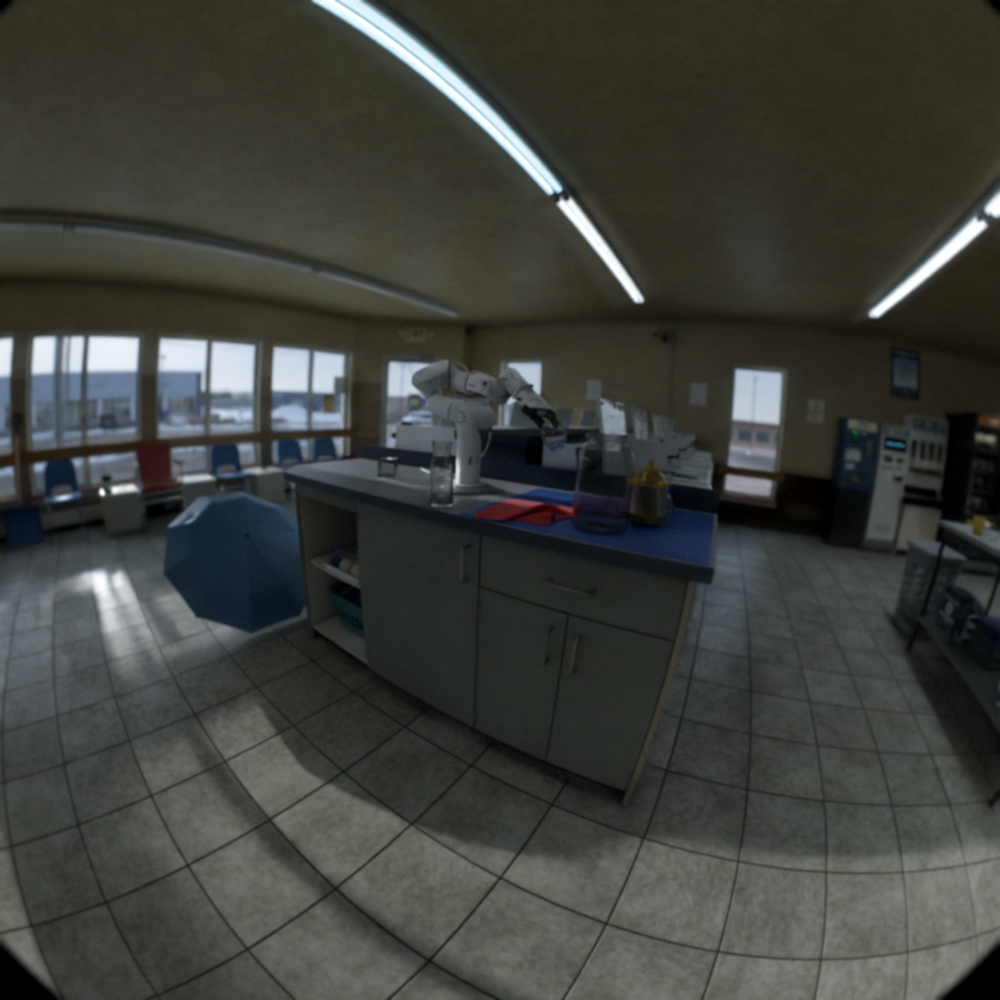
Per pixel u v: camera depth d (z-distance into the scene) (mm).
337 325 5450
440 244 2982
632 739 933
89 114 583
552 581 1021
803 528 4082
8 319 1597
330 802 907
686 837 797
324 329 5265
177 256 2480
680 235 2395
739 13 514
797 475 4082
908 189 941
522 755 1214
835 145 960
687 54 796
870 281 2105
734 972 305
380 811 912
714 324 4425
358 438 6110
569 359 5584
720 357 4451
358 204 2209
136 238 1922
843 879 438
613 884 675
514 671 1125
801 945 298
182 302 3395
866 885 370
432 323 6065
